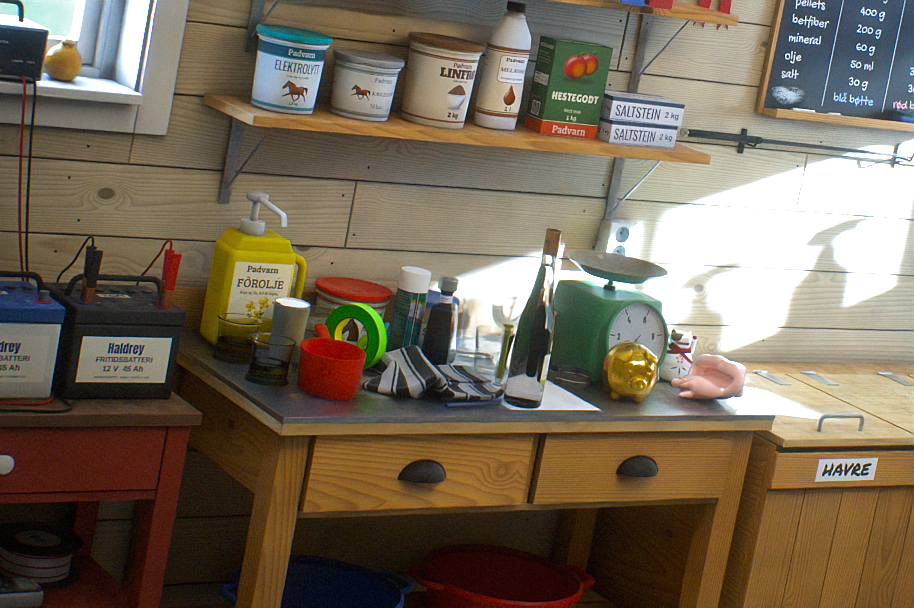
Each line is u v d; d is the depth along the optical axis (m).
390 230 4.493
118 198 4.122
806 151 5.125
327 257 4.418
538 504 4.200
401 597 4.231
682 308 5.002
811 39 5.043
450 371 4.277
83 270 4.111
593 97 4.542
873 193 5.282
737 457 4.475
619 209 4.833
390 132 4.186
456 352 4.477
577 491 4.227
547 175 4.698
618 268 4.614
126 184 4.125
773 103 5.016
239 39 4.200
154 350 3.893
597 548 4.947
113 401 3.854
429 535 4.716
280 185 4.320
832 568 4.665
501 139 4.340
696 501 4.440
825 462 4.561
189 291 4.227
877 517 4.714
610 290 4.543
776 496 4.522
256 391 3.910
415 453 3.983
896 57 5.214
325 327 4.151
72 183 4.061
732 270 5.067
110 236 4.134
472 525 4.779
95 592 4.004
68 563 4.038
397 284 4.531
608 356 4.353
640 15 4.754
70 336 3.804
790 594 4.607
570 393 4.320
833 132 5.162
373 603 4.325
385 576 4.363
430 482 3.982
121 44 4.151
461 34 4.494
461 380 4.224
